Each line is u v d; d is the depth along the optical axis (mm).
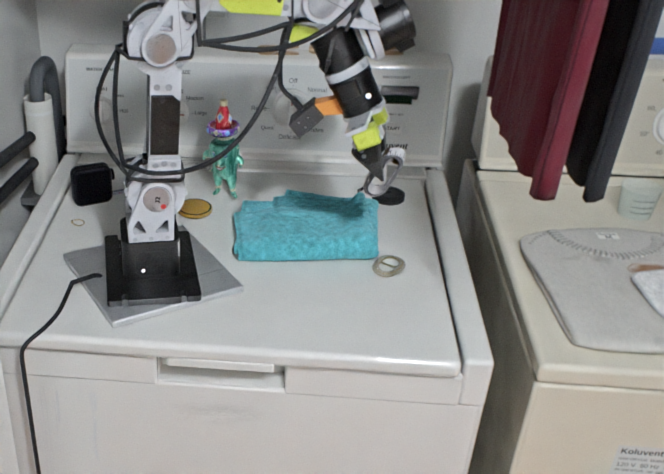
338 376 1136
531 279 1246
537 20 925
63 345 1153
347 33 1080
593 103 883
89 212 1428
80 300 1218
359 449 1204
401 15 1067
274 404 1179
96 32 1736
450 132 1757
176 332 1152
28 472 1316
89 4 1707
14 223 1673
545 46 890
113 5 1702
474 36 1647
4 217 1612
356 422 1178
